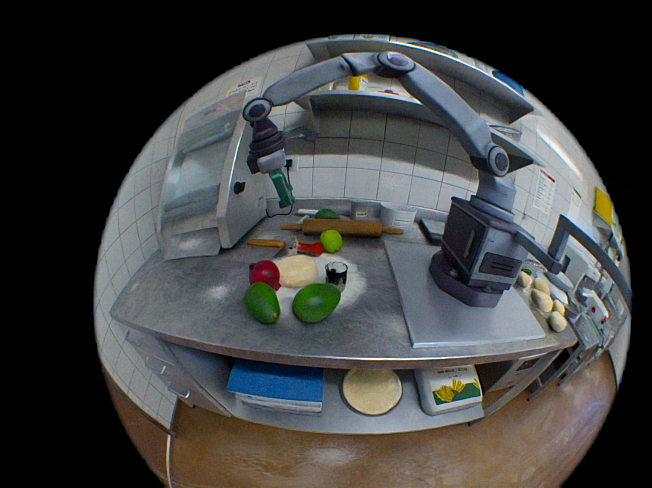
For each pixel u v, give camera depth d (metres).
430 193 0.852
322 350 0.347
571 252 0.797
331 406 0.922
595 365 1.255
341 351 0.350
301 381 0.749
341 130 0.645
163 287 0.414
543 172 0.636
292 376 0.760
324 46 0.172
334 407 0.920
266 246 0.598
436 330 0.388
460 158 0.713
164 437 0.570
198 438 0.719
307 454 0.857
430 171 0.777
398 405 0.955
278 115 0.548
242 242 0.640
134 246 0.448
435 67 0.311
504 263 0.385
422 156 0.728
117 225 0.241
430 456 0.886
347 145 0.697
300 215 0.809
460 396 0.883
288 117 0.566
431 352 0.364
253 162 0.258
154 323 0.311
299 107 0.536
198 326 0.340
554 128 0.319
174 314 0.349
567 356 0.967
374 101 0.441
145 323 0.300
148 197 0.443
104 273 0.206
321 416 0.874
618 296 0.977
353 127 0.637
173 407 0.732
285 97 0.164
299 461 0.816
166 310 0.351
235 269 0.508
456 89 0.429
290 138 0.261
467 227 0.409
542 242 0.973
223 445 0.757
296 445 0.887
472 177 0.773
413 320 0.404
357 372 1.067
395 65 0.130
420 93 0.188
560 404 1.003
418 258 0.609
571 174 0.536
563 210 0.768
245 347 0.327
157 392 0.612
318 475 0.769
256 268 0.395
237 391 0.666
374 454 0.900
